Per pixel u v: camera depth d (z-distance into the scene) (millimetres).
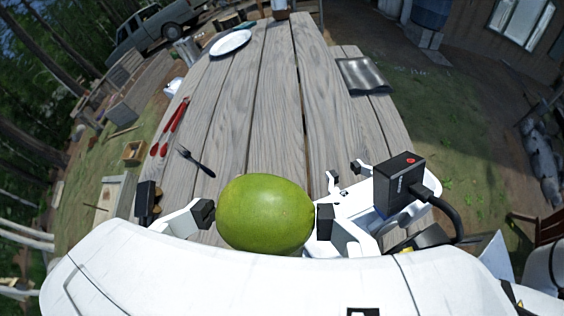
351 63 844
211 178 385
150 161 483
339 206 85
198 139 459
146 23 3363
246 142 411
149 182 368
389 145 620
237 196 84
